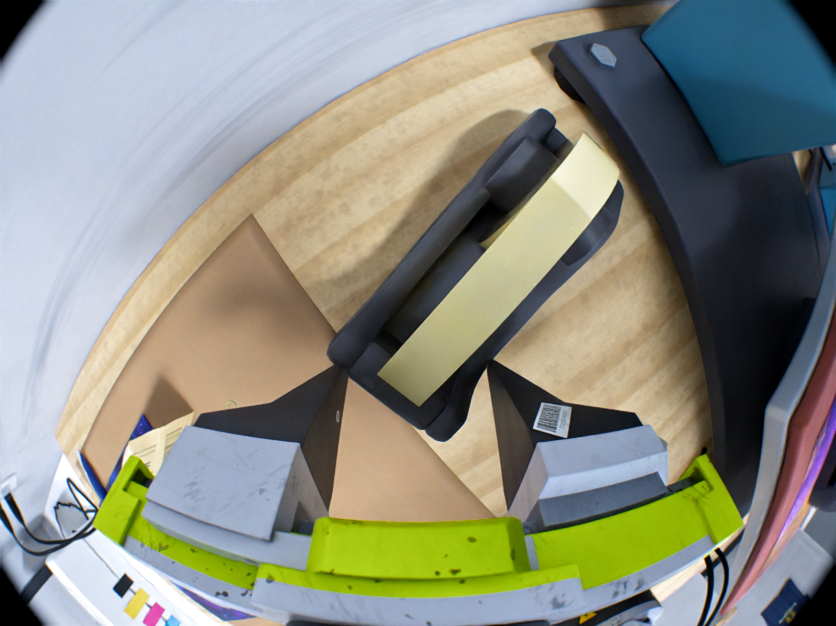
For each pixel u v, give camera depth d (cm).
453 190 15.7
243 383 16.9
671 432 18.0
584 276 16.4
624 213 16.0
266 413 8.5
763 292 13.7
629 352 17.0
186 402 17.0
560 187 8.9
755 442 15.6
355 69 13.5
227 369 16.7
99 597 13.3
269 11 6.7
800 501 5.4
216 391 16.9
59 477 24.5
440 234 12.6
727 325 13.9
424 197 15.8
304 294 16.3
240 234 15.8
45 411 13.9
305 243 16.0
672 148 12.5
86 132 5.1
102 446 17.6
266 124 13.6
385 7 9.6
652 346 17.0
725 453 15.4
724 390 14.5
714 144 11.9
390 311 12.8
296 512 6.5
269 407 8.9
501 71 14.8
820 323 5.7
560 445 7.0
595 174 8.8
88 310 13.3
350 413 17.1
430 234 12.7
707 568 10.1
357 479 17.7
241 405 17.0
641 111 12.3
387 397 11.3
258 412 8.6
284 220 15.8
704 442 18.4
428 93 15.0
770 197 12.7
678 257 14.3
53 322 10.1
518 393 10.0
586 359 17.0
